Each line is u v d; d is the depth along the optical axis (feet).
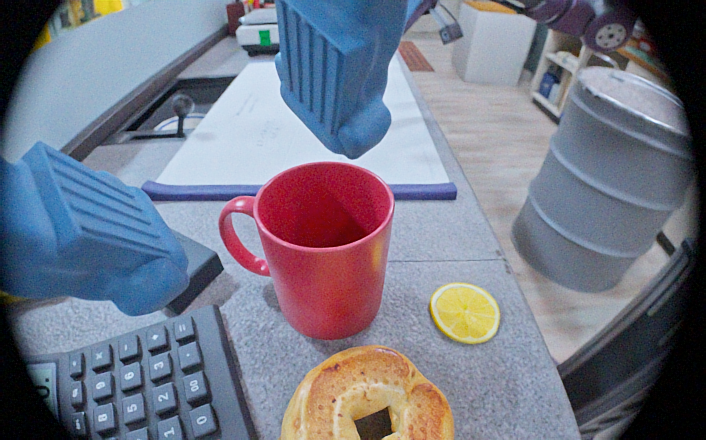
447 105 9.642
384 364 0.571
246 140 1.347
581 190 3.751
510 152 7.534
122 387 0.547
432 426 0.488
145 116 2.131
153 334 0.640
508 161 7.223
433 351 0.675
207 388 0.570
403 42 15.818
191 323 0.669
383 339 0.699
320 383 0.531
